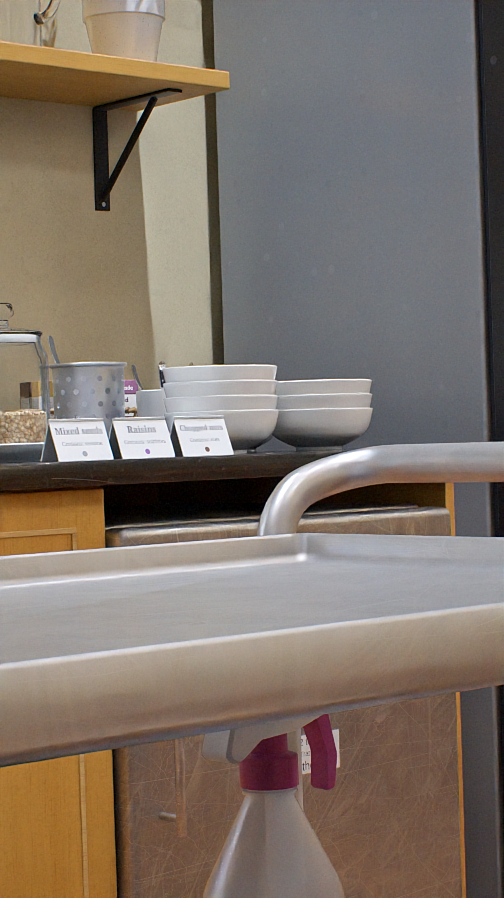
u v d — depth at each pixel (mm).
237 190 3215
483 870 2847
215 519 2475
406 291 2931
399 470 1233
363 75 2986
